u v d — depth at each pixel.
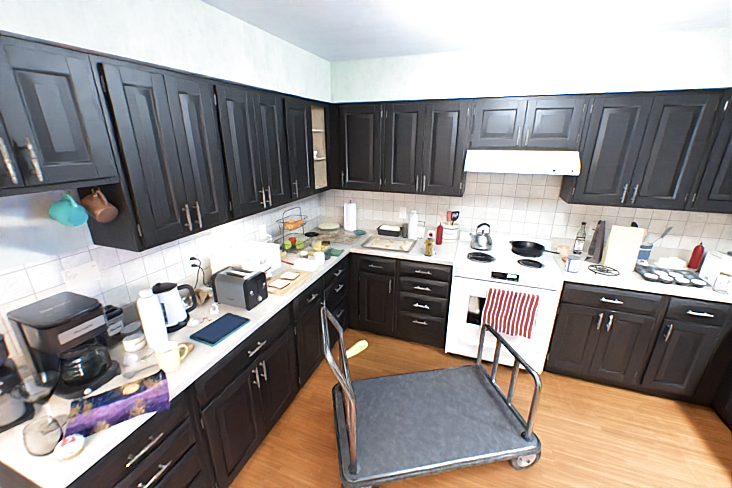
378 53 2.314
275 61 1.953
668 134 2.015
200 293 1.835
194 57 1.429
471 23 1.703
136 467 1.127
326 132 2.781
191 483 1.379
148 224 1.350
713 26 1.743
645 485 1.735
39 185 1.018
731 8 1.500
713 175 1.998
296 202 3.000
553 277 2.216
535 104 2.213
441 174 2.587
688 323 2.043
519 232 2.814
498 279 2.351
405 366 2.633
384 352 2.804
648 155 2.081
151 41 1.244
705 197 2.044
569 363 2.399
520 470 1.812
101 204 1.228
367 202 3.244
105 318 1.197
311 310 2.232
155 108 1.326
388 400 1.929
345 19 1.648
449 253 2.622
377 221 3.250
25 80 0.950
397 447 1.637
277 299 1.874
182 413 1.276
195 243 1.972
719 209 2.038
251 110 1.852
